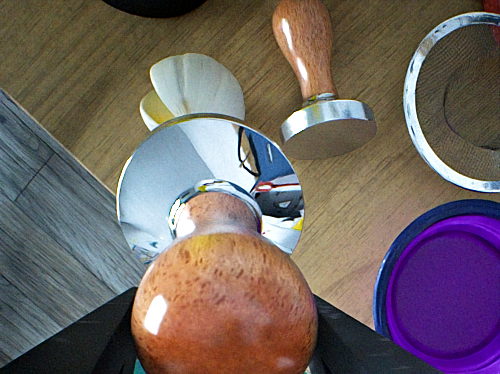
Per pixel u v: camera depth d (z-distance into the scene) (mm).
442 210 249
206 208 107
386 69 268
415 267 300
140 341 69
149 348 68
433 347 316
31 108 235
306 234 284
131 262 986
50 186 912
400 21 263
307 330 78
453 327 315
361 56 264
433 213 249
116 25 234
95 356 62
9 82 229
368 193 285
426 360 303
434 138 285
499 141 293
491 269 310
